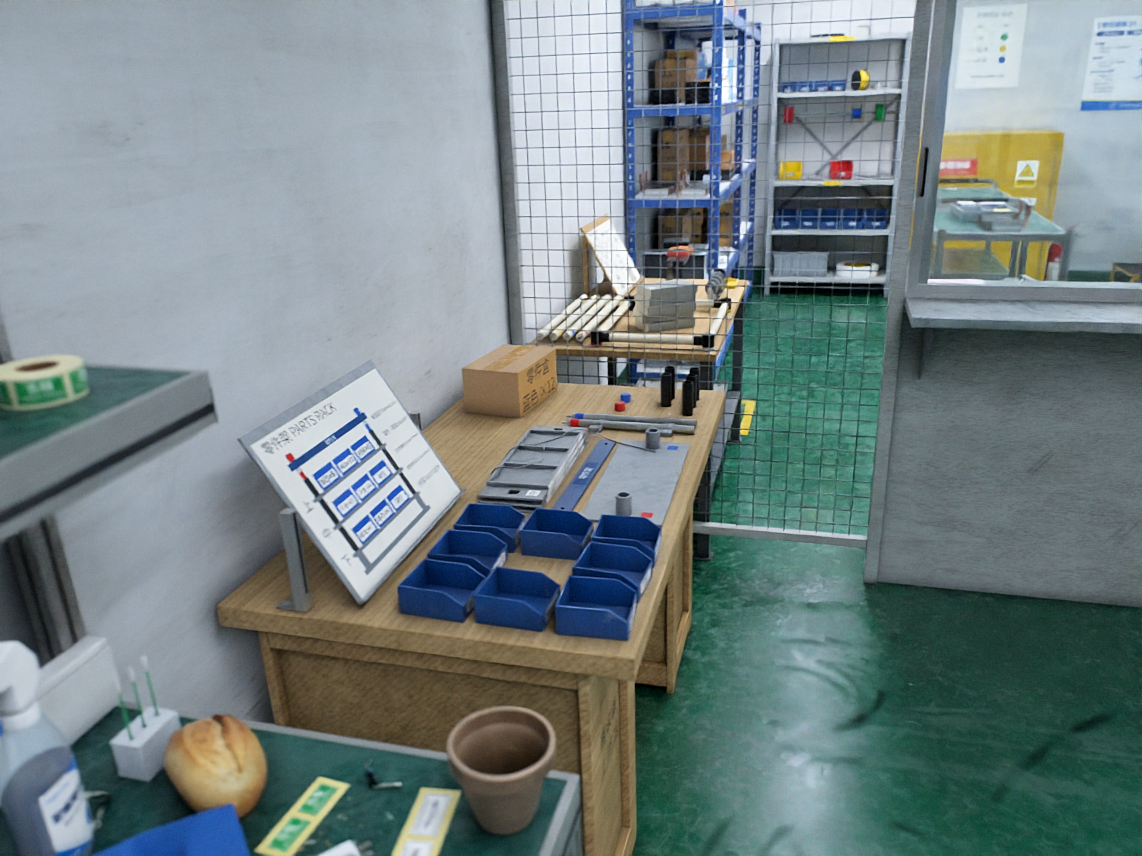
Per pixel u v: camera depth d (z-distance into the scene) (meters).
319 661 1.525
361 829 0.963
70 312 1.168
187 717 1.151
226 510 1.508
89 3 1.168
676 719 2.251
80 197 1.173
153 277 1.310
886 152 6.592
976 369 2.535
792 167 6.671
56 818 0.889
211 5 1.397
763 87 6.653
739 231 5.411
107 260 1.224
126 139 1.244
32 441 0.772
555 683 1.389
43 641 1.128
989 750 2.109
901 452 2.673
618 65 4.083
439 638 1.366
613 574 1.422
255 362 1.562
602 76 3.810
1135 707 2.235
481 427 2.210
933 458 2.655
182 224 1.363
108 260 1.226
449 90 2.289
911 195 2.407
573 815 1.011
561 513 1.641
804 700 2.303
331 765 1.058
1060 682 2.337
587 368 3.861
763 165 6.844
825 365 5.047
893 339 2.551
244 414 1.541
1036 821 1.903
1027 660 2.430
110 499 1.255
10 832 0.880
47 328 1.135
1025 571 2.703
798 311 6.276
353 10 1.809
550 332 2.997
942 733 2.169
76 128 1.160
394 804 0.996
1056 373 2.483
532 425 2.211
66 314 1.162
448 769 1.045
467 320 2.500
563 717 1.431
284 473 1.420
